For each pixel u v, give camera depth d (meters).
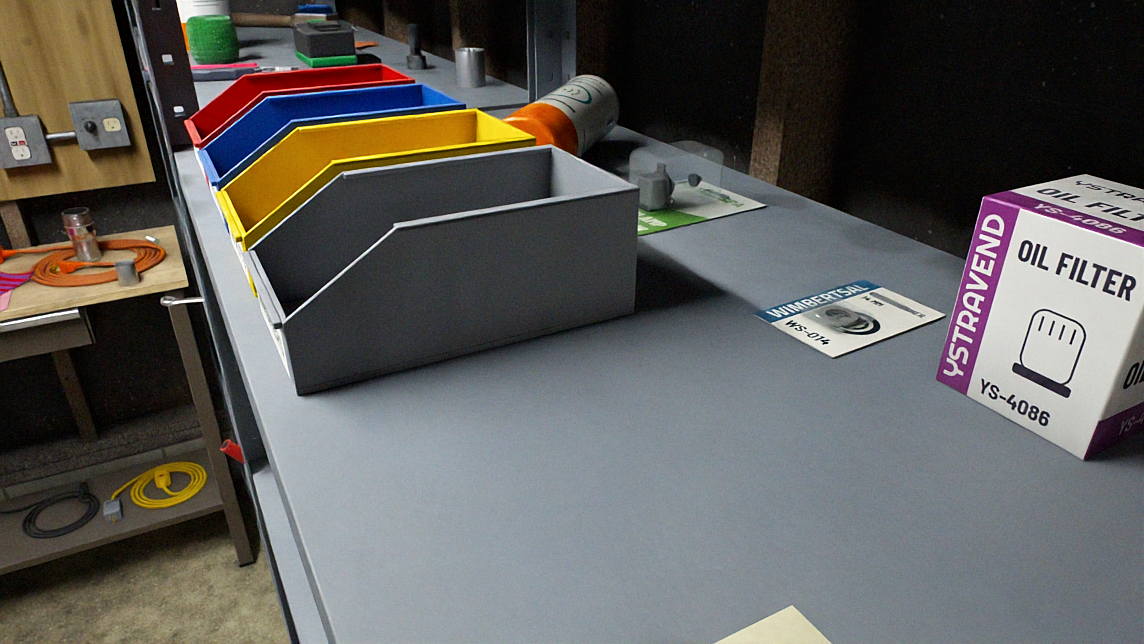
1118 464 0.322
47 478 2.147
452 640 0.241
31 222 1.945
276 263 0.436
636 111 1.052
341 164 0.453
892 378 0.383
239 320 0.436
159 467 2.162
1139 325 0.293
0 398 2.084
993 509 0.297
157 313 2.192
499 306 0.399
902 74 0.674
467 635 0.243
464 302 0.388
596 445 0.333
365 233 0.454
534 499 0.301
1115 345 0.301
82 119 1.778
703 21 0.892
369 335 0.370
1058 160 0.573
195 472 2.141
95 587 2.037
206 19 1.211
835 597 0.257
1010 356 0.342
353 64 1.238
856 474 0.316
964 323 0.359
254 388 0.372
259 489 0.925
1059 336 0.320
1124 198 0.335
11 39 1.689
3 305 1.576
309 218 0.434
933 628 0.246
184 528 2.243
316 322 0.354
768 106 0.703
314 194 0.432
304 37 1.204
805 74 0.680
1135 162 0.527
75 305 1.618
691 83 0.937
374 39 1.527
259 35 1.587
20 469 2.103
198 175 0.690
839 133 0.730
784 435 0.340
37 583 2.047
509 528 0.287
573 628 0.246
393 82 0.690
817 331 0.425
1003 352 0.345
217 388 2.370
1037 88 0.575
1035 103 0.579
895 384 0.378
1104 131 0.540
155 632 1.909
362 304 0.362
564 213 0.394
